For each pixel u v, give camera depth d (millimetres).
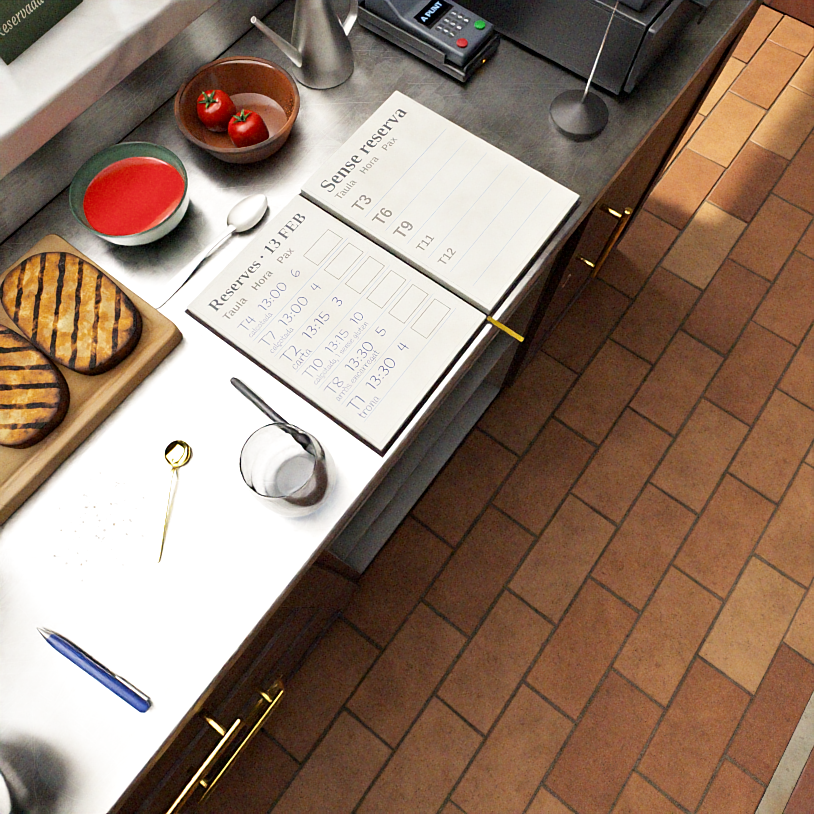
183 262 710
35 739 540
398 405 635
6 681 556
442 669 1354
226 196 742
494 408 1568
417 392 640
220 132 765
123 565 592
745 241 1741
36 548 597
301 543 599
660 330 1644
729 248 1734
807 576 1422
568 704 1331
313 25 732
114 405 641
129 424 641
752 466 1514
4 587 585
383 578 1422
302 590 677
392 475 1079
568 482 1501
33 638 569
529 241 700
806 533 1457
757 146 1859
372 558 1327
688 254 1727
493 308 679
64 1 661
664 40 761
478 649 1369
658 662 1359
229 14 796
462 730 1313
